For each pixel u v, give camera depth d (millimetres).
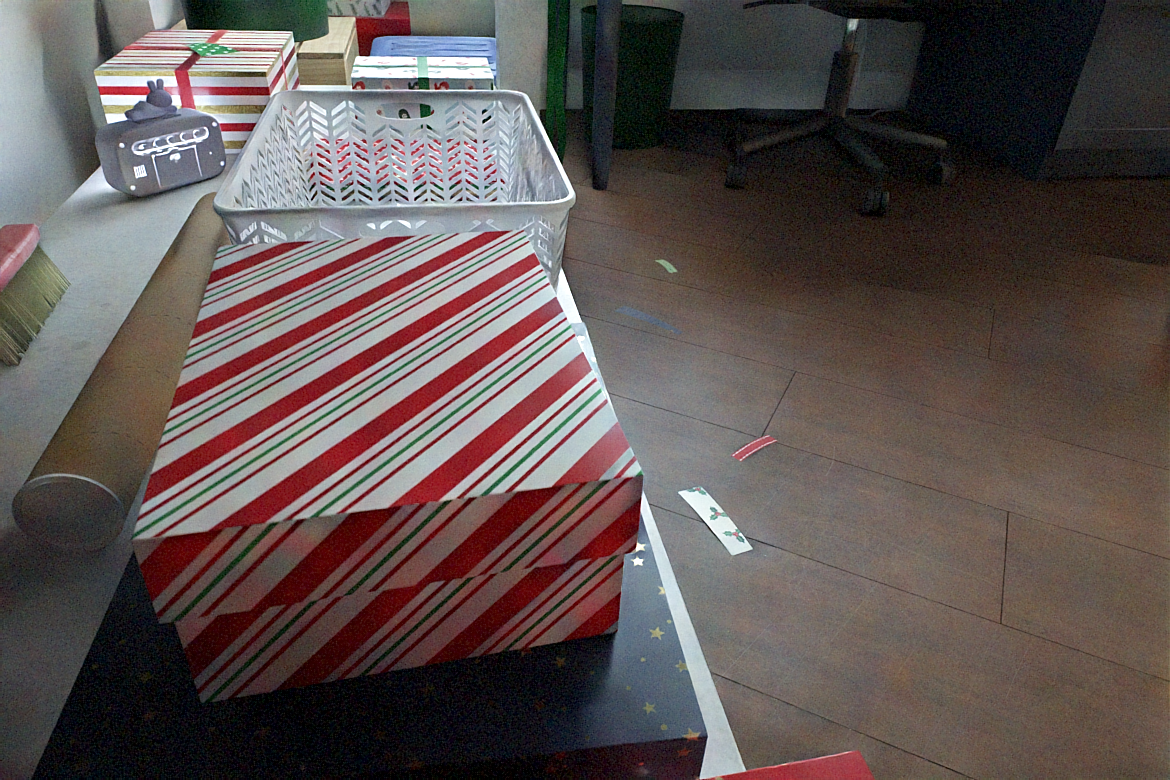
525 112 802
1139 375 1207
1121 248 1632
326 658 276
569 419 288
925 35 2372
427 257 398
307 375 304
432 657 289
